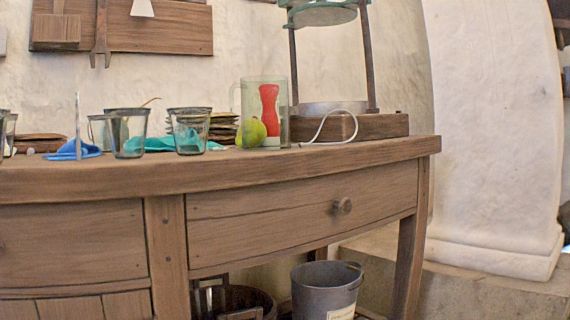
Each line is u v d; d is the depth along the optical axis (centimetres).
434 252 113.9
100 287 53.1
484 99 101.7
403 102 179.0
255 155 64.0
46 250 49.4
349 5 96.6
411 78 184.1
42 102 100.8
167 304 57.8
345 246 149.1
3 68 95.1
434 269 106.6
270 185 68.8
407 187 89.9
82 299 51.5
